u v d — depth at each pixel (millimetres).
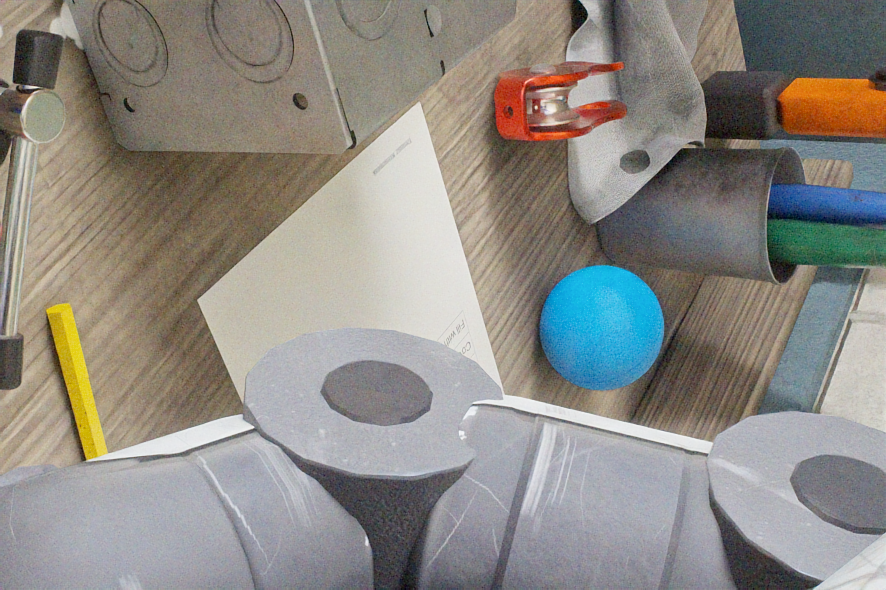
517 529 98
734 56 795
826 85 696
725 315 742
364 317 469
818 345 722
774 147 902
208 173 389
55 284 340
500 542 99
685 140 616
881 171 836
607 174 623
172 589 88
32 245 331
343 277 455
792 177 626
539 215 582
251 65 304
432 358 115
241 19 297
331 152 307
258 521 94
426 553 100
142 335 371
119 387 365
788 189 601
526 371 587
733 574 96
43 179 332
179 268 382
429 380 111
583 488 100
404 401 107
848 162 826
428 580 100
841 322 731
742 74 738
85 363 353
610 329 551
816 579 91
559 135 515
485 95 529
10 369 263
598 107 569
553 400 614
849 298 745
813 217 593
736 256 593
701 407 687
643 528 98
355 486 98
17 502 90
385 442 101
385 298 480
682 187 602
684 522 99
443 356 115
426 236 500
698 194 596
